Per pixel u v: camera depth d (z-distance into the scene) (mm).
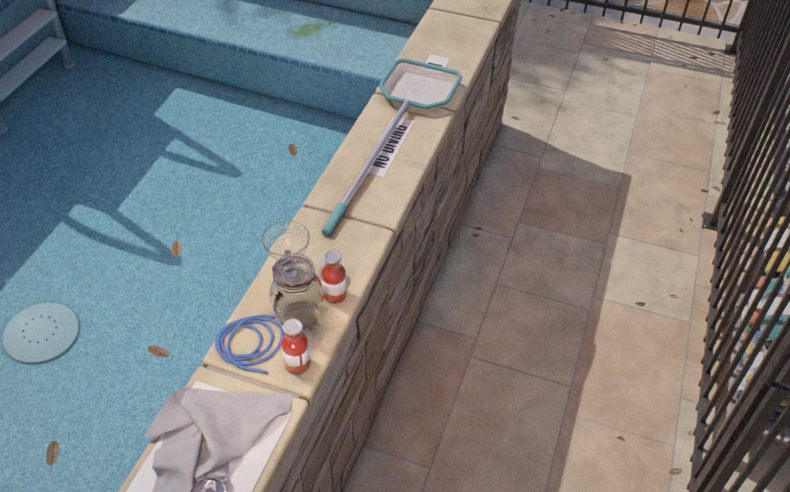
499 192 3774
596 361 3108
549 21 4847
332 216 2292
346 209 2358
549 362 3101
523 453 2828
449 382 3030
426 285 3239
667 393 3012
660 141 4060
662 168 3914
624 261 3478
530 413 2941
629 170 3900
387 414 2929
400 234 2533
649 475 2777
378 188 2424
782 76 2963
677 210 3708
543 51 4617
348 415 2488
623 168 3910
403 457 2809
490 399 2980
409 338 3146
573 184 3822
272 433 1835
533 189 3793
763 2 3974
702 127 4146
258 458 1791
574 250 3520
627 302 3317
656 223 3646
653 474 2779
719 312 2973
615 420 2927
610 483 2753
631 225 3635
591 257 3492
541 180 3838
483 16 3128
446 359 3103
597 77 4445
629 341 3178
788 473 2790
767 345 2458
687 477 2773
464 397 2985
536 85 4381
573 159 3950
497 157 3952
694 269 3452
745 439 2114
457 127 2990
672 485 2752
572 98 4304
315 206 2369
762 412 2018
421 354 3118
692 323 3246
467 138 3217
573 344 3163
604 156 3970
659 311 3287
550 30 4776
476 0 3211
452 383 3027
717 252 3322
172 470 1738
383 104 2719
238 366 1953
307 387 1926
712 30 4809
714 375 2734
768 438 1925
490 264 3454
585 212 3689
